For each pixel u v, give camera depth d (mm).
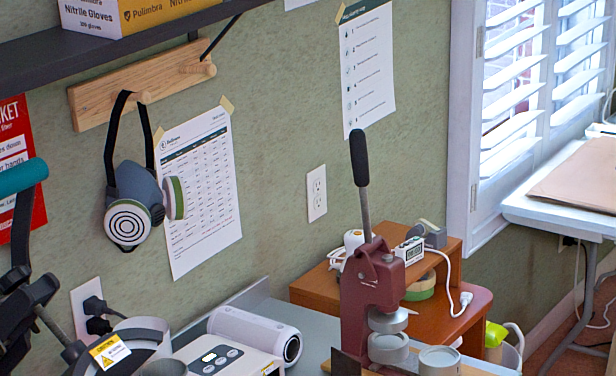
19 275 1452
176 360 1842
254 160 2346
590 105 3790
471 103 2969
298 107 2430
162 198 2018
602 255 4415
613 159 3434
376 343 2179
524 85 3367
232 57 2202
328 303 2488
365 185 2036
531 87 3307
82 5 1759
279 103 2369
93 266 2026
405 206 2950
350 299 2152
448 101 3001
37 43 1735
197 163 2193
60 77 1637
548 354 3995
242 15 2196
